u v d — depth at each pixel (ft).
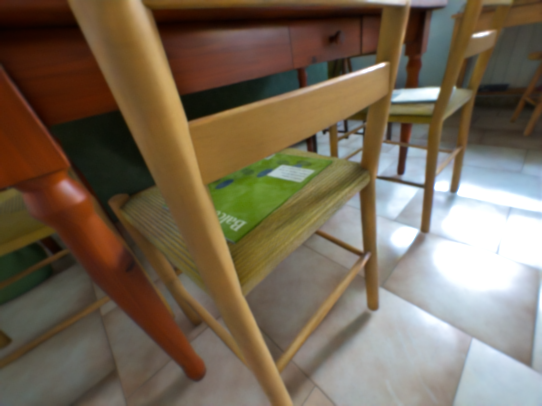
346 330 2.020
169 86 0.416
